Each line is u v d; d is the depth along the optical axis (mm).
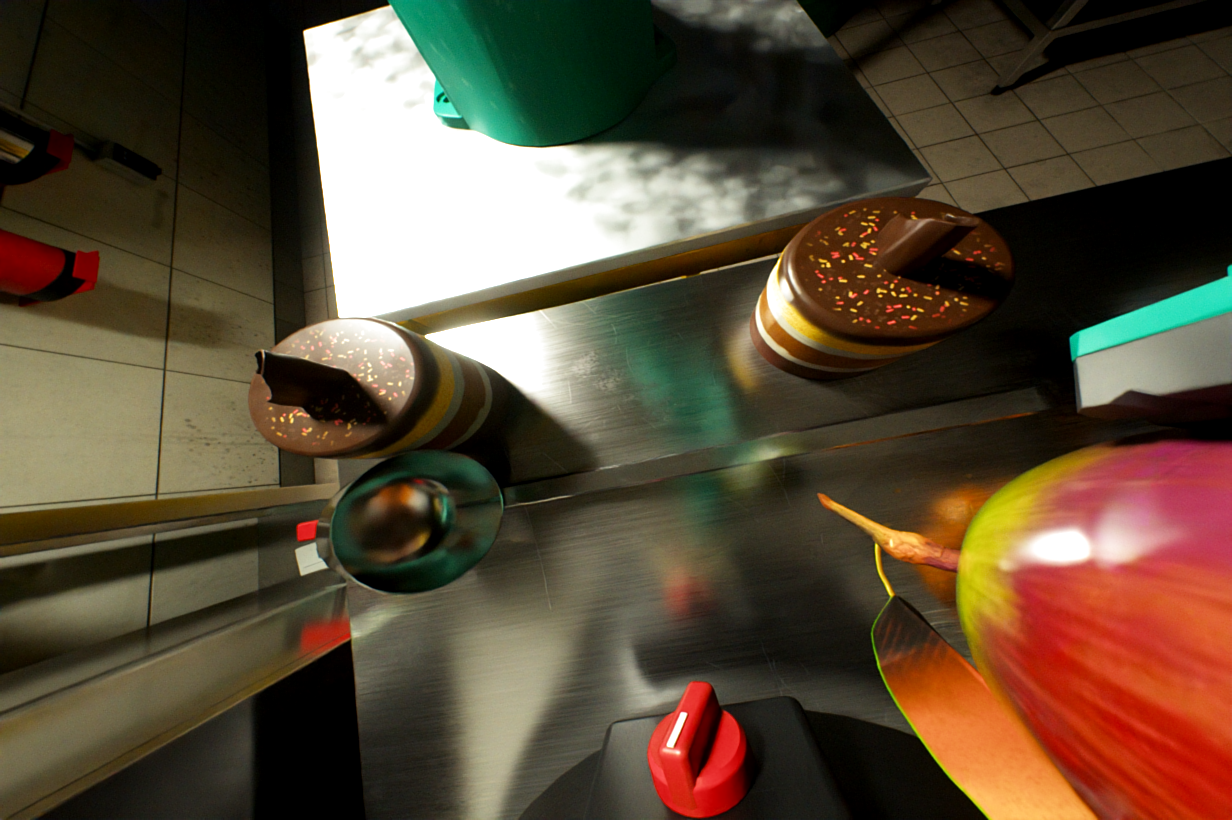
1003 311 201
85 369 752
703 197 228
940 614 168
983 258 133
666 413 207
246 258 1165
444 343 235
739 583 181
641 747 128
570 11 189
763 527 186
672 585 184
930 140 1198
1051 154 1136
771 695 168
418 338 159
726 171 231
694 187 230
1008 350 195
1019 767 55
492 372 214
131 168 910
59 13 915
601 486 187
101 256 835
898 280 134
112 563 700
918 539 72
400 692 185
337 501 133
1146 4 1005
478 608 192
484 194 248
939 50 1288
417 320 253
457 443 191
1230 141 1082
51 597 625
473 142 262
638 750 127
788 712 131
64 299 758
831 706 164
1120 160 1106
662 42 253
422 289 234
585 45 205
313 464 1144
